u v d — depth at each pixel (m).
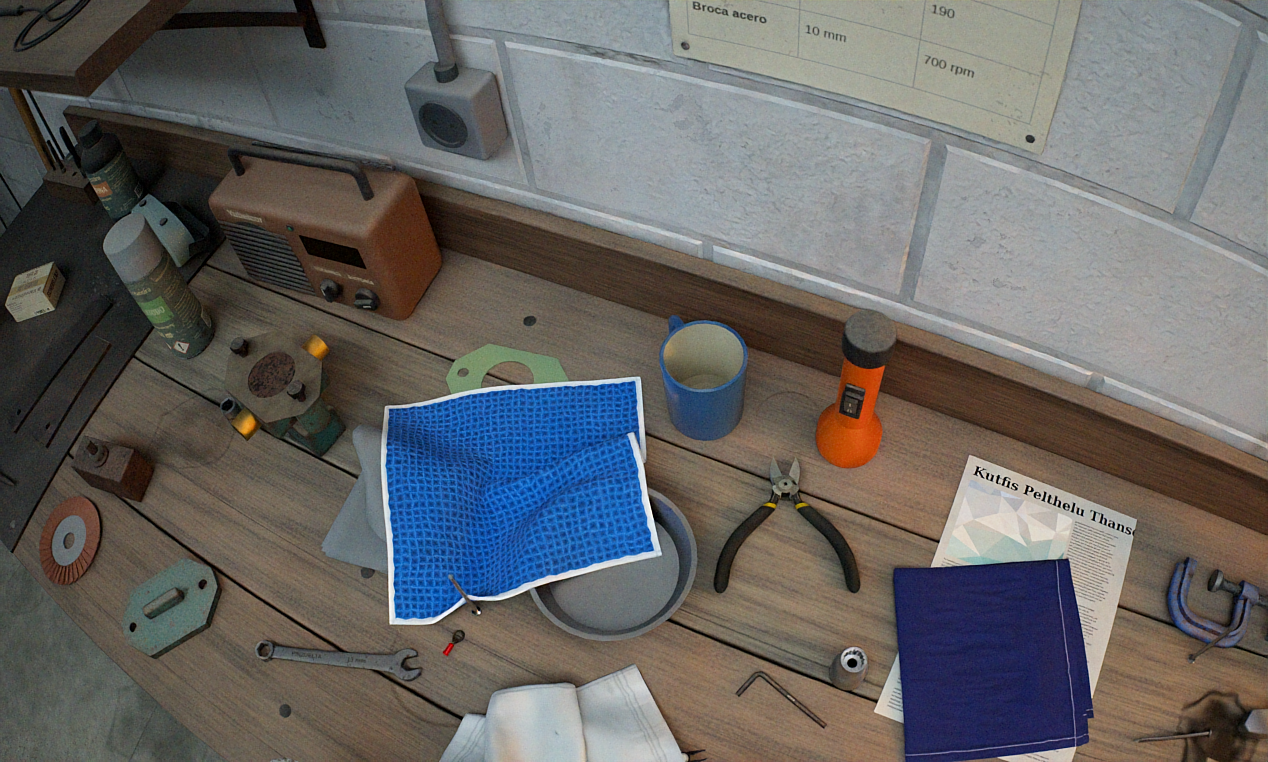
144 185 1.139
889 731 0.675
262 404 0.790
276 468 0.851
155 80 1.036
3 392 0.938
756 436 0.838
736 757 0.673
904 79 0.586
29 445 0.883
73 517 0.824
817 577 0.756
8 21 0.568
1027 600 0.721
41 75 0.477
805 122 0.670
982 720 0.666
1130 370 0.711
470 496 0.798
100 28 0.486
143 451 0.874
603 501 0.774
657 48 0.671
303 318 0.961
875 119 0.639
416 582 0.746
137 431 0.890
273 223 0.860
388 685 0.721
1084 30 0.485
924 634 0.713
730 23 0.614
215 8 0.852
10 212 2.039
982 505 0.780
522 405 0.869
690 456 0.831
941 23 0.533
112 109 1.169
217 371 0.928
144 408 0.908
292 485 0.839
